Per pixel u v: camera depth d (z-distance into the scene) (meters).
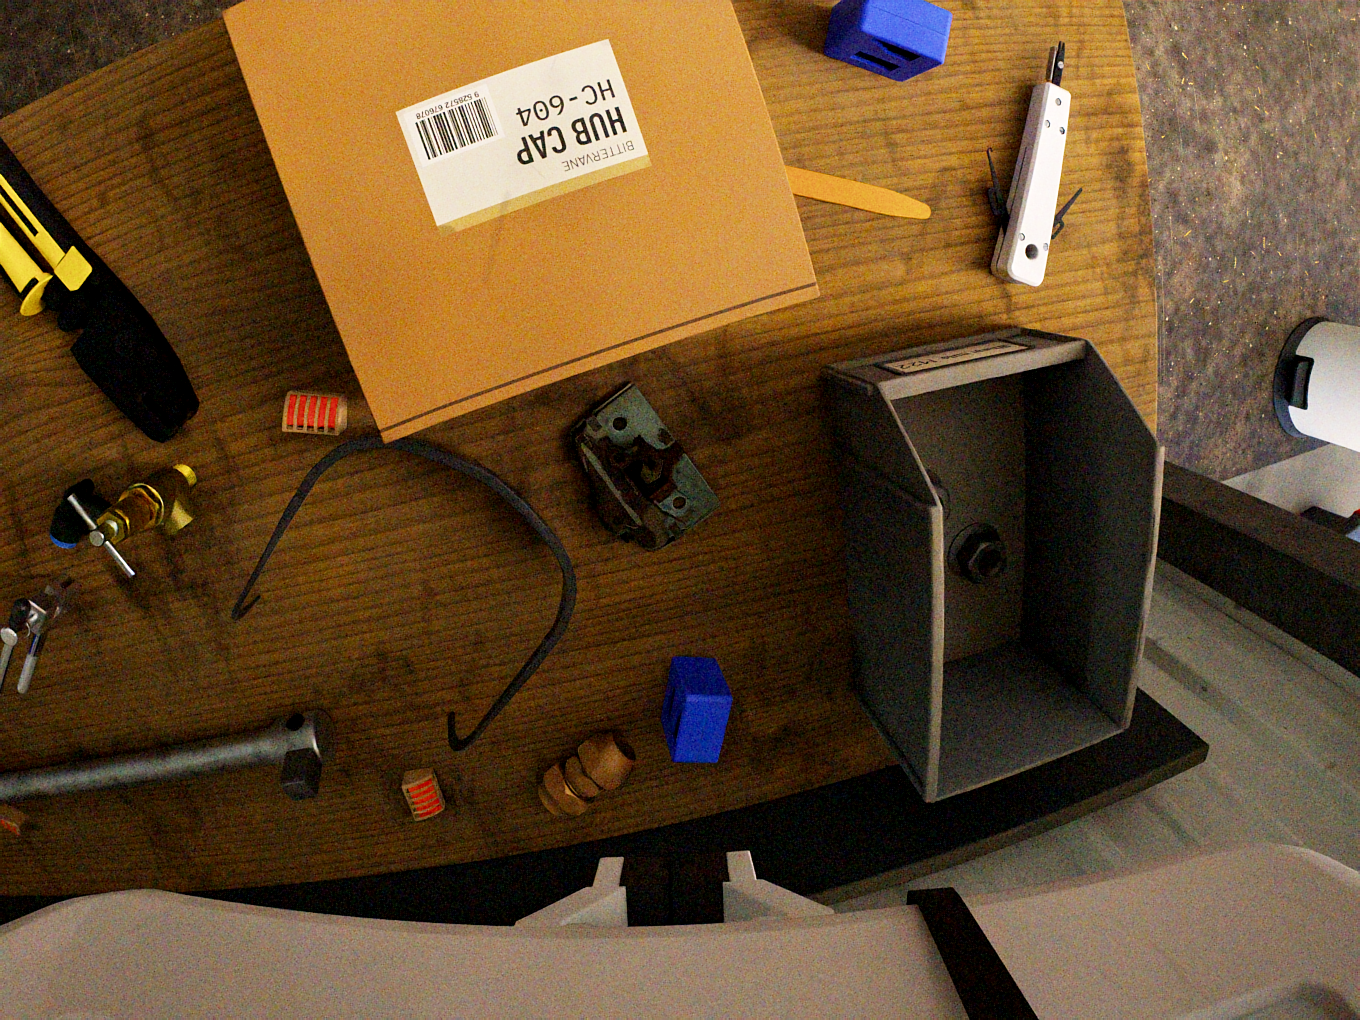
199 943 0.086
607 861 0.136
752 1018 0.066
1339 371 1.126
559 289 0.283
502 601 0.449
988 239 0.383
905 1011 0.062
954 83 0.352
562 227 0.275
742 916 0.114
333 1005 0.073
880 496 0.369
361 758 0.487
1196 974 0.052
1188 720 0.506
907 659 0.373
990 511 0.438
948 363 0.363
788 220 0.276
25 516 0.419
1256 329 1.253
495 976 0.080
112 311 0.362
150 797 0.498
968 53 0.345
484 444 0.416
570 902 0.117
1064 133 0.345
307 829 0.509
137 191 0.357
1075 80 0.348
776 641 0.467
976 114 0.358
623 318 0.288
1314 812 0.366
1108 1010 0.053
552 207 0.272
